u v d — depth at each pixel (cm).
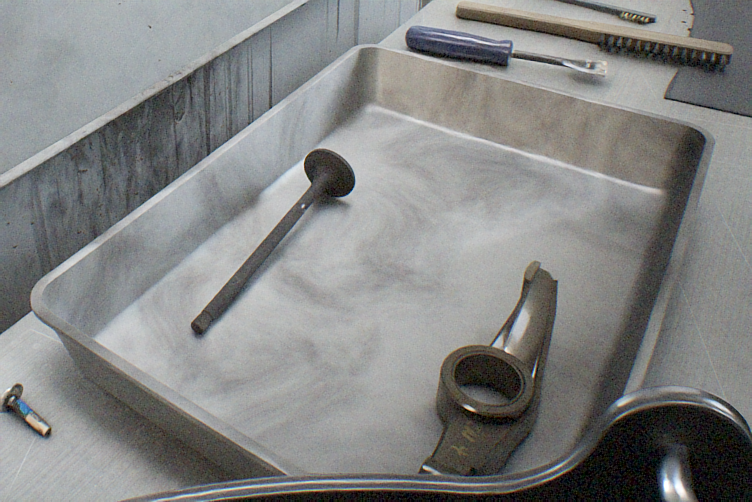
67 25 62.7
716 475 12.8
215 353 46.2
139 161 73.4
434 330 46.6
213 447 37.5
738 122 65.7
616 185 58.5
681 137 55.9
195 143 80.1
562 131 61.6
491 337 45.7
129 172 72.5
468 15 89.8
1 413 43.0
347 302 49.4
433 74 68.3
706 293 47.4
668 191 56.4
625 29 81.1
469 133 66.6
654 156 57.3
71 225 67.7
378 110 71.5
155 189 76.3
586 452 13.8
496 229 55.0
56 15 61.7
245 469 36.5
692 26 84.2
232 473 38.0
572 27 83.2
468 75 66.2
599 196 57.5
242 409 42.2
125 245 49.4
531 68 78.0
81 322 46.6
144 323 48.8
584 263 50.9
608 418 13.6
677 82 72.9
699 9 88.4
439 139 66.5
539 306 44.4
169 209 52.4
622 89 72.7
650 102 70.1
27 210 63.1
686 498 12.2
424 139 66.7
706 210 55.1
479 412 38.1
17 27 58.9
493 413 37.9
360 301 49.4
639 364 36.1
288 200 60.0
